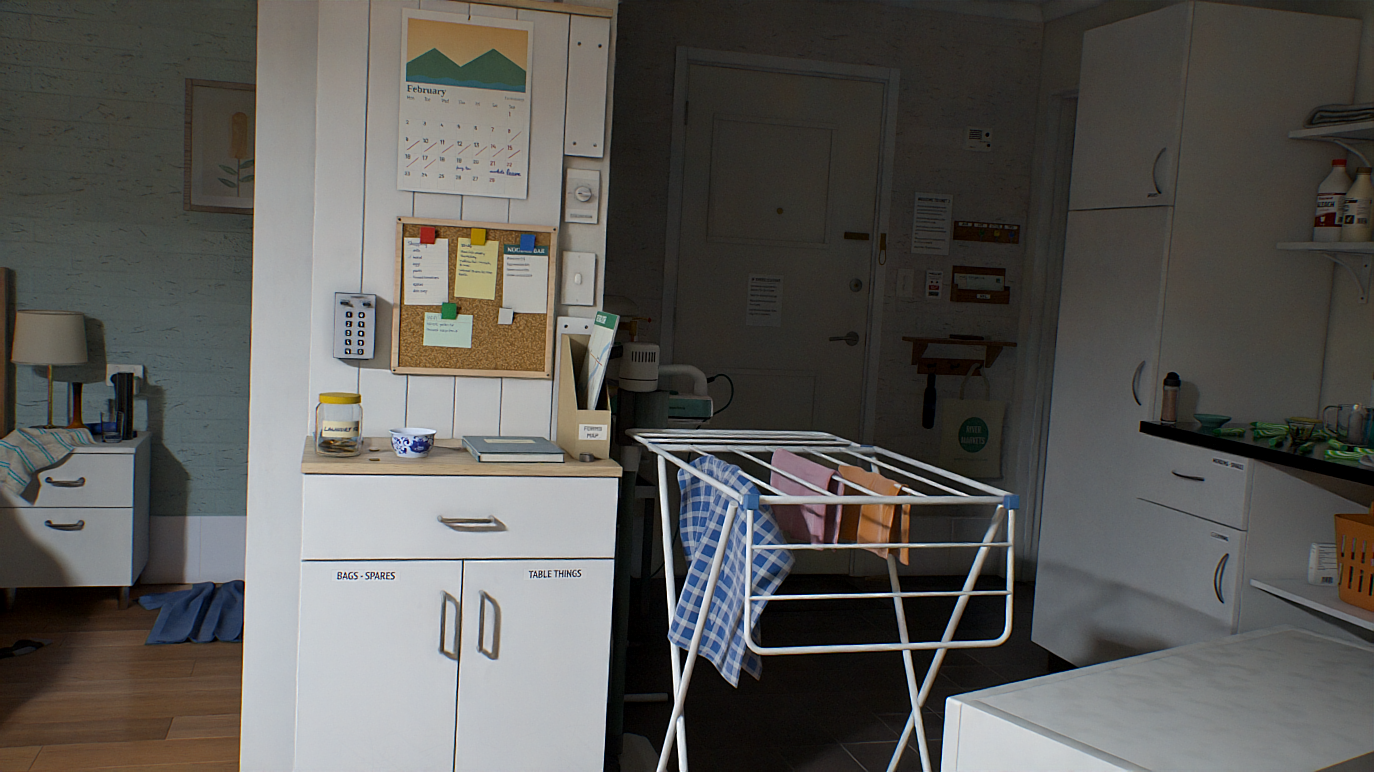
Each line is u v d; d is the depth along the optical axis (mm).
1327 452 3003
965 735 1521
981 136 5272
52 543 4199
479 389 2762
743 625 2223
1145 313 3659
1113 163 3833
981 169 5328
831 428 5286
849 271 5230
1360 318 3643
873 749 3431
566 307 2820
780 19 5034
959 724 1528
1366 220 3456
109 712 3397
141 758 3112
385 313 2694
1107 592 3798
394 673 2449
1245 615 3232
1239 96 3594
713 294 5091
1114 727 1472
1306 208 3691
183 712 3423
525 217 2747
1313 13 3859
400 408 2723
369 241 2669
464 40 2670
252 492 2739
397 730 2462
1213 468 3307
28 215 4423
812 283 5194
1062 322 4073
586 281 2814
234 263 4610
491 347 2751
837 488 2292
